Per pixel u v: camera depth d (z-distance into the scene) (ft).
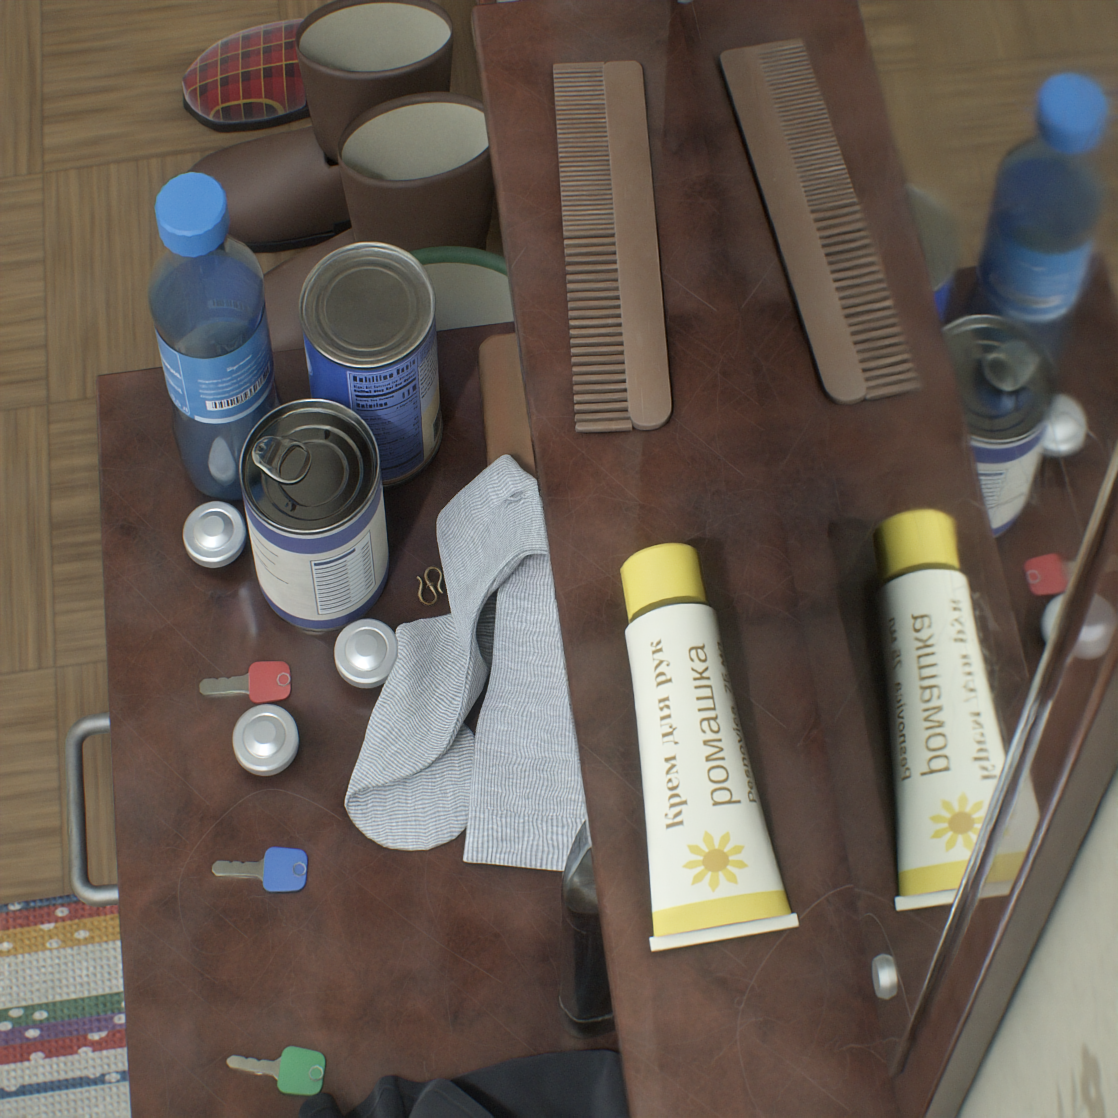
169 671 4.220
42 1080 6.001
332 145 6.992
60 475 6.880
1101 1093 1.994
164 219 3.808
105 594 4.295
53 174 7.405
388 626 4.200
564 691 4.123
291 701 4.194
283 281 6.970
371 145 6.707
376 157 6.755
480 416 4.478
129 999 3.929
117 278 7.214
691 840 2.763
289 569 4.087
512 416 4.322
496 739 4.138
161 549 4.338
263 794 4.109
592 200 3.254
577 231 3.224
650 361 3.122
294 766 4.135
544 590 4.133
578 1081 3.854
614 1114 3.750
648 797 2.792
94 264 7.239
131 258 7.250
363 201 6.598
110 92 7.564
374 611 4.281
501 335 4.409
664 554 2.863
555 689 4.136
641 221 3.230
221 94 7.394
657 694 2.809
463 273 6.102
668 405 3.090
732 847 2.766
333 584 4.126
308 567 4.070
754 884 2.762
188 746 4.151
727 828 2.770
